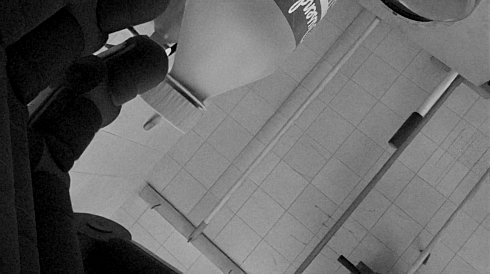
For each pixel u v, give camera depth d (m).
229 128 1.754
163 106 0.275
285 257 1.644
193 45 0.269
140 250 0.095
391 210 1.631
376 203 1.641
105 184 1.442
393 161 1.586
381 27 1.756
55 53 0.082
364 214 1.639
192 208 1.715
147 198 1.732
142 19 0.097
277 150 1.717
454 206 1.609
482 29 0.414
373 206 1.641
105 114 0.104
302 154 1.704
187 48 0.272
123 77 0.102
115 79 0.101
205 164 1.739
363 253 1.616
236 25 0.259
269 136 1.730
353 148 1.686
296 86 1.753
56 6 0.068
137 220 1.731
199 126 1.769
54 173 0.090
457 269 1.571
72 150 0.094
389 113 1.693
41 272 0.071
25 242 0.058
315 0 0.284
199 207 1.713
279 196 1.686
